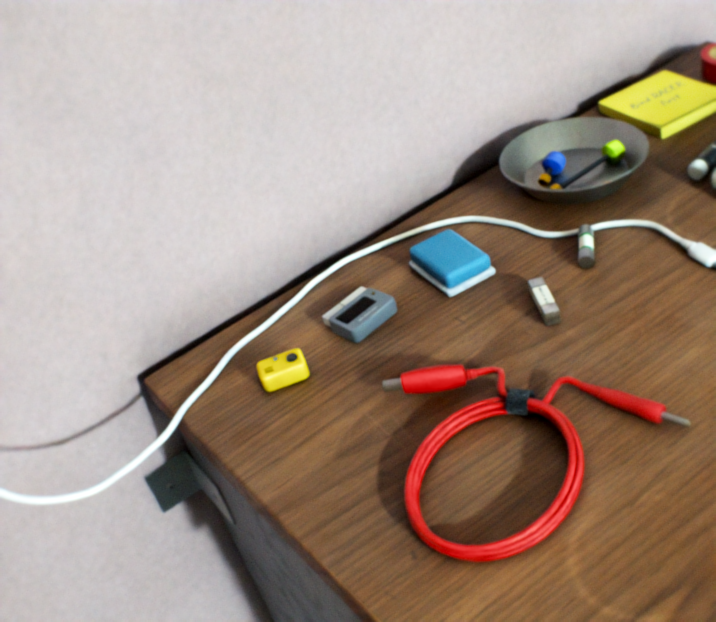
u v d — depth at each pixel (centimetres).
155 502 69.6
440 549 45.0
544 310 57.0
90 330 61.3
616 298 57.9
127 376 64.2
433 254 63.7
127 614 72.1
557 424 49.6
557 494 46.7
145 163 59.1
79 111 55.4
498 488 47.9
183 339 65.8
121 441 65.9
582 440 49.2
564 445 49.2
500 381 52.7
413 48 67.9
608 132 71.9
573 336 56.0
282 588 66.1
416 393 54.9
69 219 57.6
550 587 42.4
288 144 64.8
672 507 44.2
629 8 79.5
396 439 52.7
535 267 62.5
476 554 44.0
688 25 84.9
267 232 66.5
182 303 64.6
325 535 48.2
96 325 61.4
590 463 47.7
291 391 58.3
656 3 81.2
